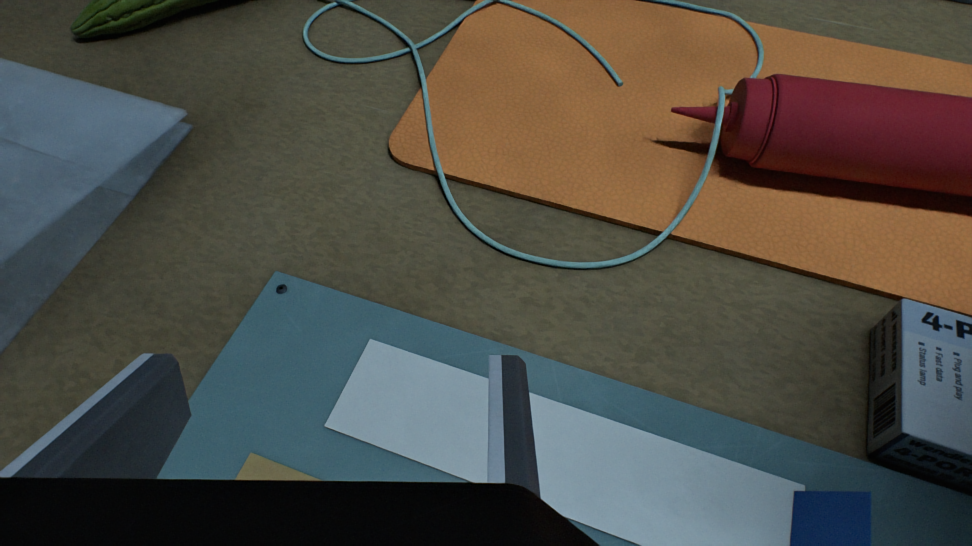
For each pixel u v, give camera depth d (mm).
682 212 347
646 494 267
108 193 377
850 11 473
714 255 344
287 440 283
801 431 287
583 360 309
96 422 126
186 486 91
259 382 300
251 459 278
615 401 292
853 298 327
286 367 304
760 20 468
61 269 345
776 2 481
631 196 364
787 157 344
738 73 426
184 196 375
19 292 337
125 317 327
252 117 414
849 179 353
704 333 316
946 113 325
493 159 382
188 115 416
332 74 438
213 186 379
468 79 426
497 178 373
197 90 430
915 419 258
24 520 86
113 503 88
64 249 353
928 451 259
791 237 345
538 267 341
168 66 446
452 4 485
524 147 388
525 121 401
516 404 130
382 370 302
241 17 479
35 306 331
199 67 445
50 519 86
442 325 317
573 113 405
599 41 448
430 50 452
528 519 85
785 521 260
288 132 405
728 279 335
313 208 368
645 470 272
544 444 280
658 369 305
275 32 468
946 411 260
